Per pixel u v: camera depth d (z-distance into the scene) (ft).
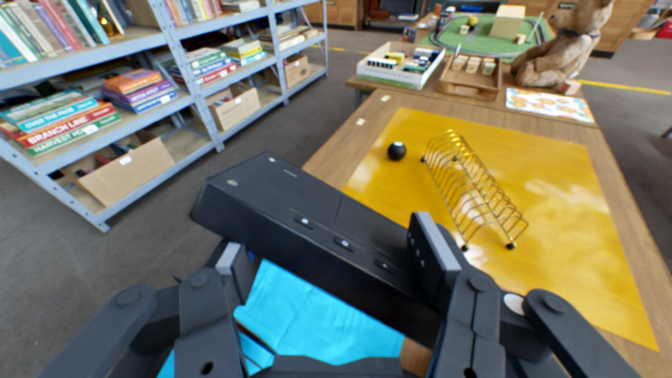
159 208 4.938
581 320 0.207
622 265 1.418
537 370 0.228
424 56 3.977
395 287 0.290
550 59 2.924
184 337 0.183
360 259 0.303
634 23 9.670
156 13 4.115
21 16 3.063
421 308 0.293
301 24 17.329
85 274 3.940
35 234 4.544
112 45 3.774
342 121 7.287
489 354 0.169
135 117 4.462
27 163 3.365
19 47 3.132
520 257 1.471
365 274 0.290
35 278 3.912
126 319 0.211
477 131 2.487
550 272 1.399
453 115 2.744
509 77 3.497
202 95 5.341
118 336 0.198
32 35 3.203
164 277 3.870
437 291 0.280
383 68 3.308
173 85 5.349
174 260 4.083
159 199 5.122
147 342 0.235
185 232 4.492
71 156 3.755
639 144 6.097
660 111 7.250
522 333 0.222
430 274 0.296
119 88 4.283
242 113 6.636
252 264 0.327
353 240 0.333
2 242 4.432
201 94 5.312
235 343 0.190
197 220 0.298
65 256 4.189
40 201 5.166
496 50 4.290
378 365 0.183
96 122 4.089
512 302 0.239
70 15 3.436
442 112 2.801
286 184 0.377
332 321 1.241
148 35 4.196
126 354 0.243
